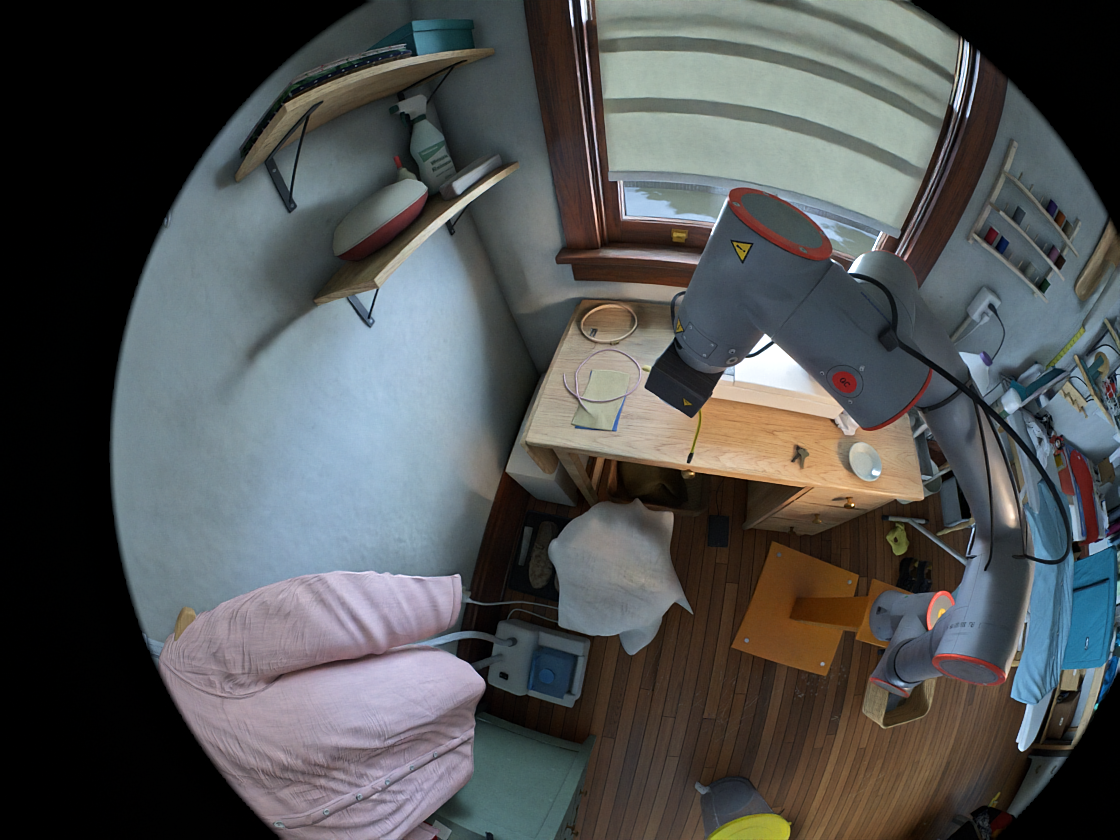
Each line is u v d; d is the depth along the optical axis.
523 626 1.039
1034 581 0.333
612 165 0.541
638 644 0.830
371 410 0.530
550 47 0.236
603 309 0.883
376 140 0.262
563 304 0.983
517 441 1.140
